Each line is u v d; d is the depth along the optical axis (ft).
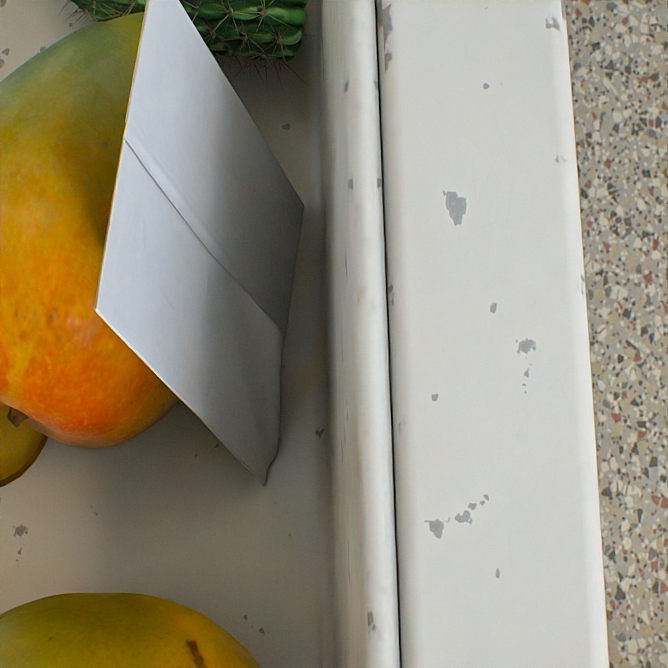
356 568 1.795
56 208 1.998
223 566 2.317
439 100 1.838
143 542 2.326
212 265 2.115
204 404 2.115
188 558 2.320
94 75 2.083
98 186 2.017
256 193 2.250
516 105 1.836
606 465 4.598
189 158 2.029
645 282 4.719
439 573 1.717
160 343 1.976
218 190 2.123
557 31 1.859
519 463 1.742
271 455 2.340
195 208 2.055
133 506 2.338
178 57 1.981
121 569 2.317
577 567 1.716
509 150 1.824
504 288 1.787
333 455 2.237
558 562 1.717
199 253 2.074
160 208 1.956
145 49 1.892
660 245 4.744
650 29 4.902
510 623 1.703
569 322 1.777
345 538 1.991
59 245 1.995
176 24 1.970
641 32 4.900
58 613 1.985
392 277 1.801
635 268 4.729
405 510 1.737
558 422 1.752
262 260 2.285
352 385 1.811
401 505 1.743
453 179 1.817
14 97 2.064
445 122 1.832
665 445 4.608
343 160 1.904
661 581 4.520
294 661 2.285
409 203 1.811
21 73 2.098
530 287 1.787
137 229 1.899
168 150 1.969
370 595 1.717
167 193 1.978
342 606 2.081
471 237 1.801
